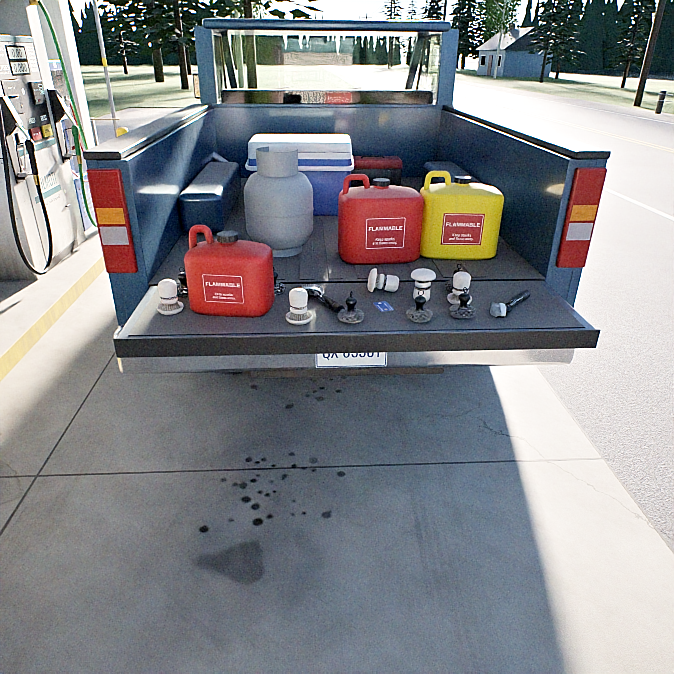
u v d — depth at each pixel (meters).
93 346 3.516
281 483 2.404
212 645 1.742
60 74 4.971
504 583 1.955
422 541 2.122
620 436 2.720
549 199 2.237
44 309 3.730
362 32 3.943
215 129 3.939
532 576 1.983
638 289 4.454
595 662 1.702
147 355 1.792
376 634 1.779
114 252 2.113
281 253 2.483
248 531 2.160
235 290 1.861
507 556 2.061
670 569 2.014
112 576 1.969
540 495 2.350
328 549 2.084
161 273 2.304
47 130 4.387
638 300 4.251
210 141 3.727
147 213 2.210
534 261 2.396
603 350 3.520
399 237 2.361
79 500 2.303
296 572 1.990
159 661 1.695
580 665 1.693
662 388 3.119
